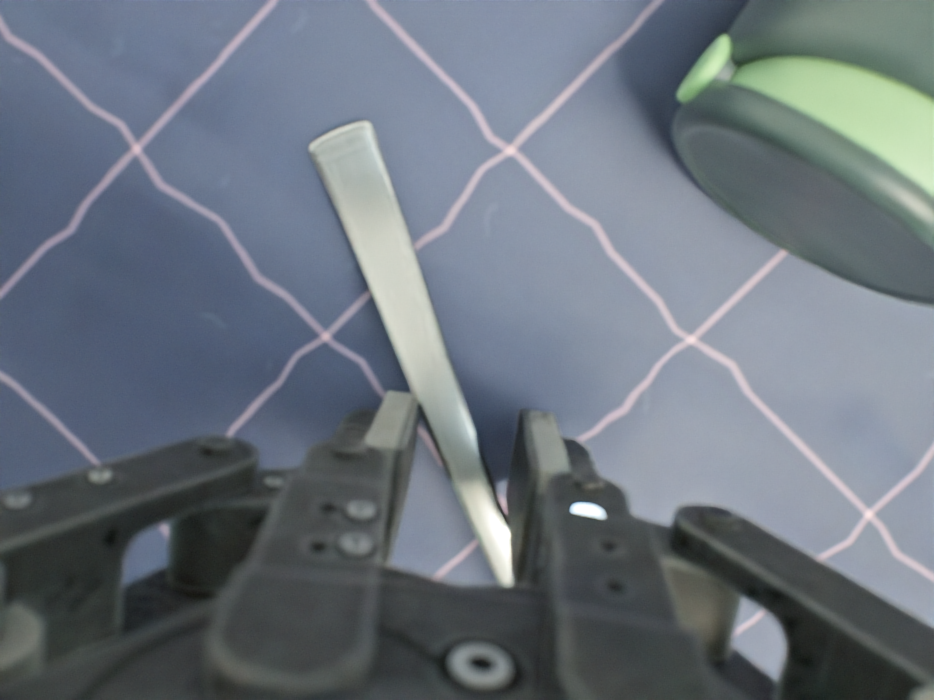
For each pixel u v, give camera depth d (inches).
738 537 4.08
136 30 6.18
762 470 6.54
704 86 4.80
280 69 6.20
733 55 4.75
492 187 6.29
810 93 4.27
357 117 6.24
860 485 6.54
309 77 6.20
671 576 4.16
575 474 4.51
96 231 6.38
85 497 3.50
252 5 6.14
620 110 6.19
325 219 6.34
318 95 6.22
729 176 5.46
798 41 4.30
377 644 2.78
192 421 6.57
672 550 4.27
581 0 6.10
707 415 6.49
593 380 6.47
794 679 3.52
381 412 5.48
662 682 2.24
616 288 6.37
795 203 5.09
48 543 3.19
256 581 2.47
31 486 3.54
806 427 6.48
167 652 2.58
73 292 6.45
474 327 6.43
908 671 3.05
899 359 6.40
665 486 6.57
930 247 4.14
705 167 5.62
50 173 6.33
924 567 6.62
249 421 6.56
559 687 2.23
